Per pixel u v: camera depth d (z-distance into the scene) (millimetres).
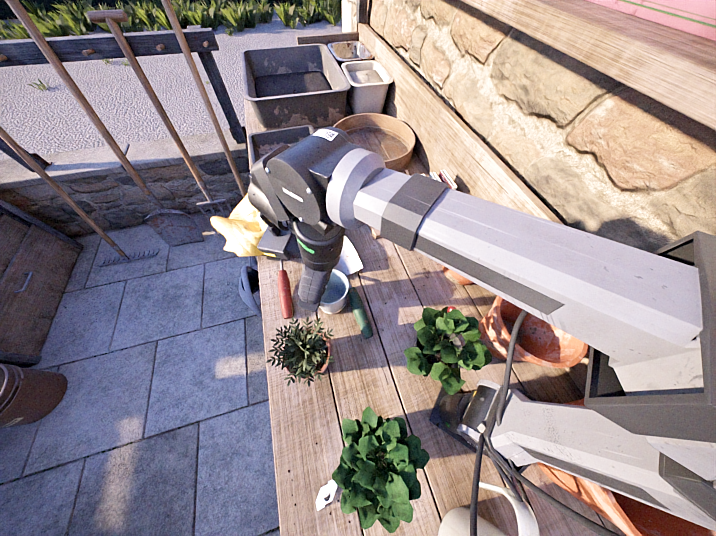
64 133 2374
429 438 407
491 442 267
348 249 587
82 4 3903
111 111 2613
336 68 906
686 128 286
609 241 100
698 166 286
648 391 91
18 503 969
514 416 259
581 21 195
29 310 1266
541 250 101
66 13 3710
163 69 3213
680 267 90
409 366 374
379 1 920
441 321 363
